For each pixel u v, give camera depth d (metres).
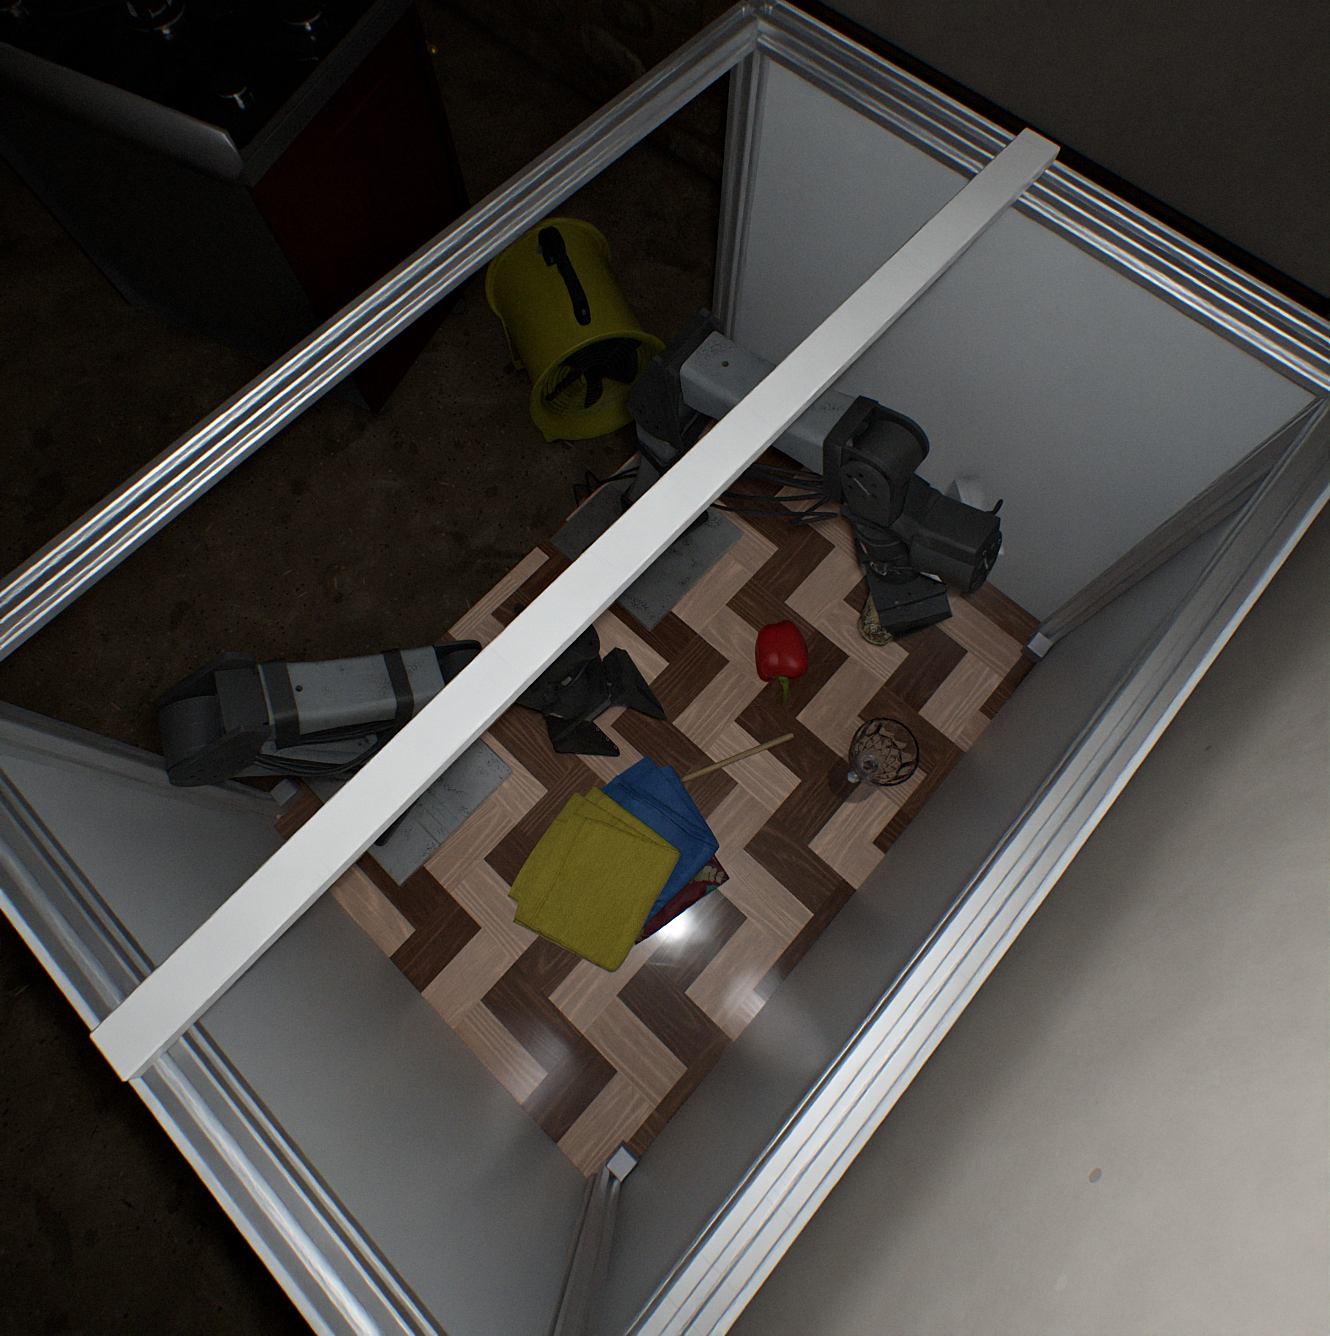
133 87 1.489
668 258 2.422
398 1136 0.651
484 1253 0.608
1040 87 1.646
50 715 1.972
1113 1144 0.336
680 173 2.537
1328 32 1.283
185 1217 1.616
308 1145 0.538
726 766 1.098
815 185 0.881
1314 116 1.370
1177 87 1.479
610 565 0.543
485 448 2.208
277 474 2.191
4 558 2.118
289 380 0.616
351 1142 0.585
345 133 1.614
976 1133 0.437
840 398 0.693
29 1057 1.718
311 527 2.135
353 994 0.824
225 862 0.834
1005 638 1.153
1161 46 1.452
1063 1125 0.375
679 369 0.753
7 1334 1.555
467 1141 0.752
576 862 1.030
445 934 1.031
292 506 2.157
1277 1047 0.298
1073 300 0.759
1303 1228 0.238
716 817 1.076
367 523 2.137
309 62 1.506
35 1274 1.587
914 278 0.621
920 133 0.719
